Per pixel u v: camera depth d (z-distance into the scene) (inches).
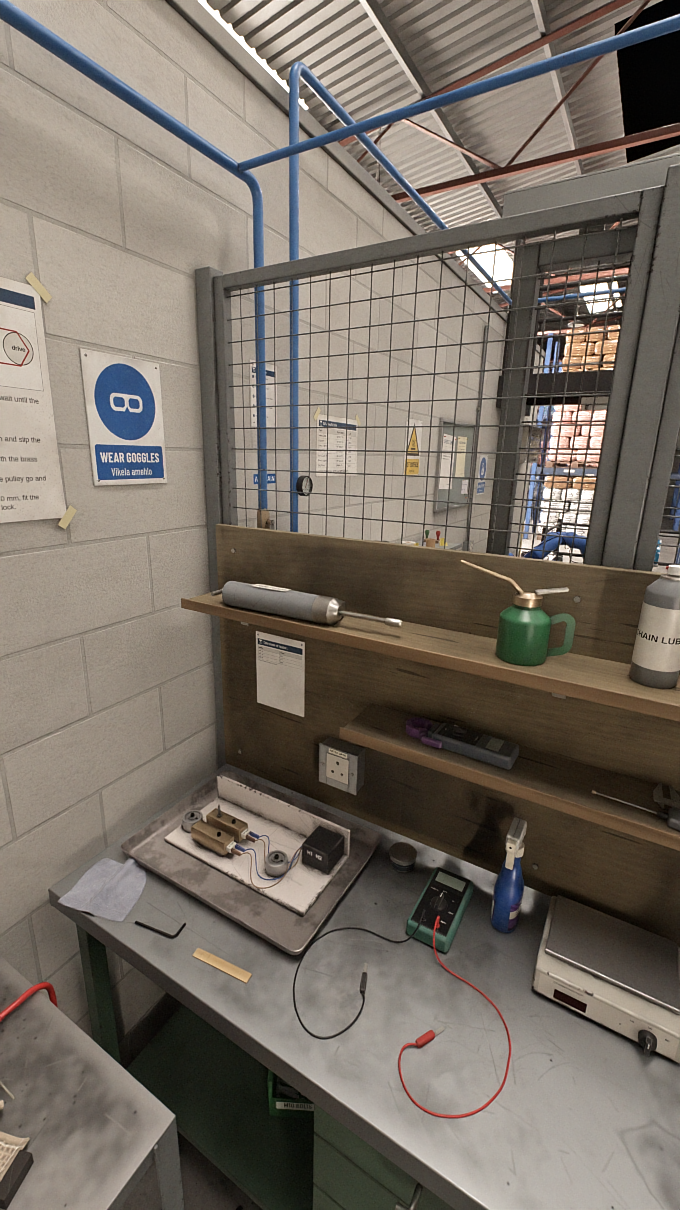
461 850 45.17
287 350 62.78
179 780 58.53
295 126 54.10
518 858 38.98
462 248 37.93
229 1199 50.80
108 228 41.30
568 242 35.53
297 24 223.47
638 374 33.27
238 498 59.48
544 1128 28.25
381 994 35.11
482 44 242.92
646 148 334.72
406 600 42.41
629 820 31.68
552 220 34.09
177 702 56.30
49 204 37.29
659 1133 28.15
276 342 60.82
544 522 470.23
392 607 43.23
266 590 43.49
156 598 51.50
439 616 41.23
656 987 33.15
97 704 47.54
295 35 228.38
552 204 35.18
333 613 40.49
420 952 38.15
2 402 36.65
